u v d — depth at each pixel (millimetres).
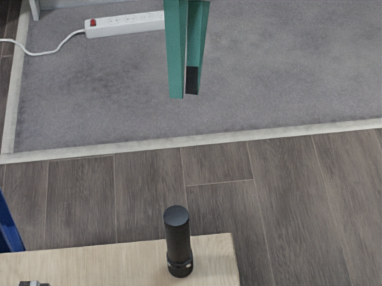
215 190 1802
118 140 1931
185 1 681
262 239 1695
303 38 2208
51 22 2308
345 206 1753
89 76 2115
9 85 2101
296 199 1774
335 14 2290
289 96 2029
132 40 2225
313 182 1810
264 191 1795
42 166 1875
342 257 1651
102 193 1806
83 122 1983
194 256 813
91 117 1995
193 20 733
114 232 1722
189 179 1830
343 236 1692
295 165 1851
